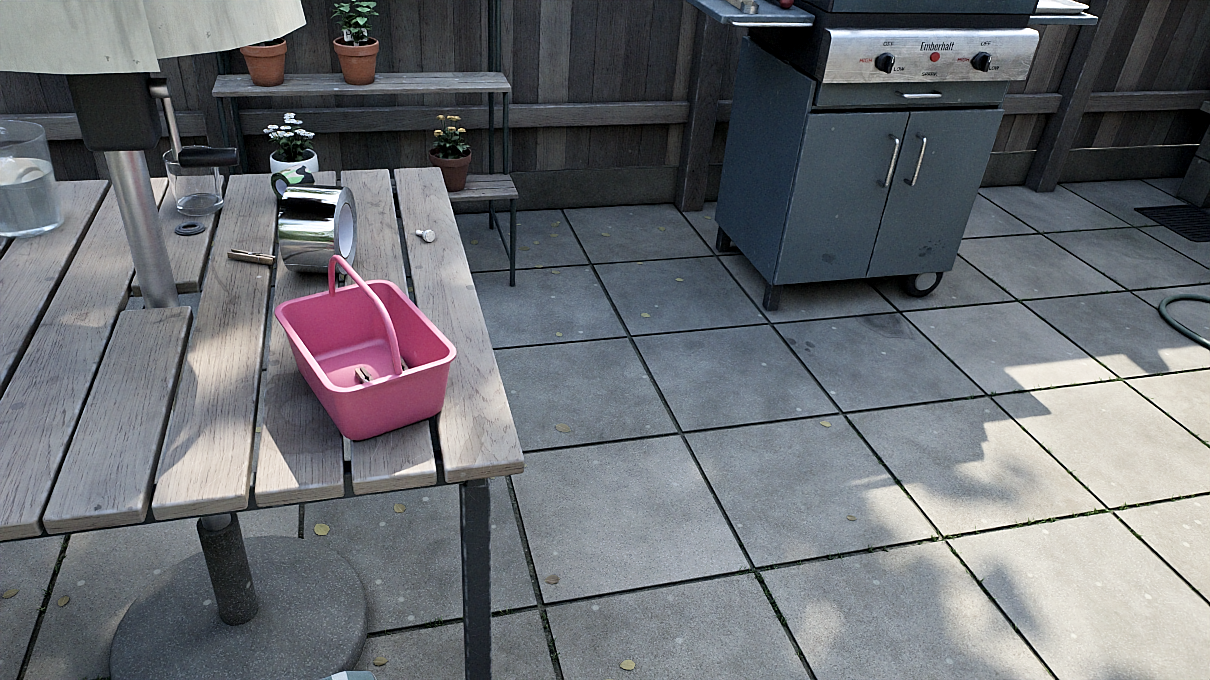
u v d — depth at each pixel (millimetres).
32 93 2590
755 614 1689
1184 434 2284
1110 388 2449
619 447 2093
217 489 863
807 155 2389
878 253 2649
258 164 2879
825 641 1645
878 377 2423
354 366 1050
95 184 1456
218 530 1390
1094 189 3787
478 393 1026
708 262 2957
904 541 1884
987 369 2494
